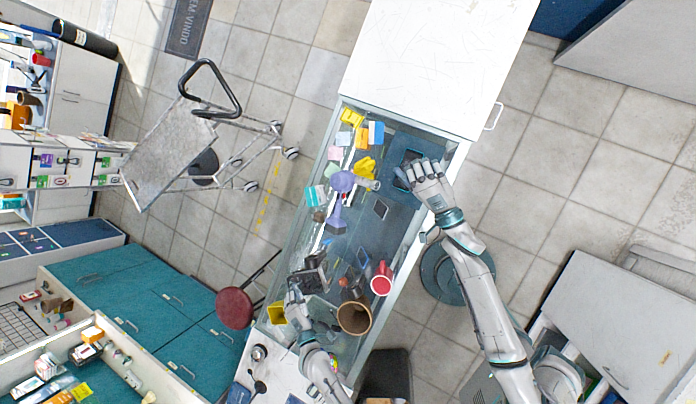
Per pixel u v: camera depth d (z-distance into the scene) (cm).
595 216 149.2
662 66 115.1
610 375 94.2
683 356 77.4
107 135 273.2
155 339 166.6
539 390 39.6
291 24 199.0
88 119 246.9
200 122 120.3
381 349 194.8
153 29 243.0
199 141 121.3
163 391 151.2
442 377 184.0
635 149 140.7
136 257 240.0
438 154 86.0
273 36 204.4
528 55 153.6
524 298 164.3
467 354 177.6
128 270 220.6
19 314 173.0
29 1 305.4
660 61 112.8
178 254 253.4
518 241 163.2
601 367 101.9
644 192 140.9
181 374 152.3
